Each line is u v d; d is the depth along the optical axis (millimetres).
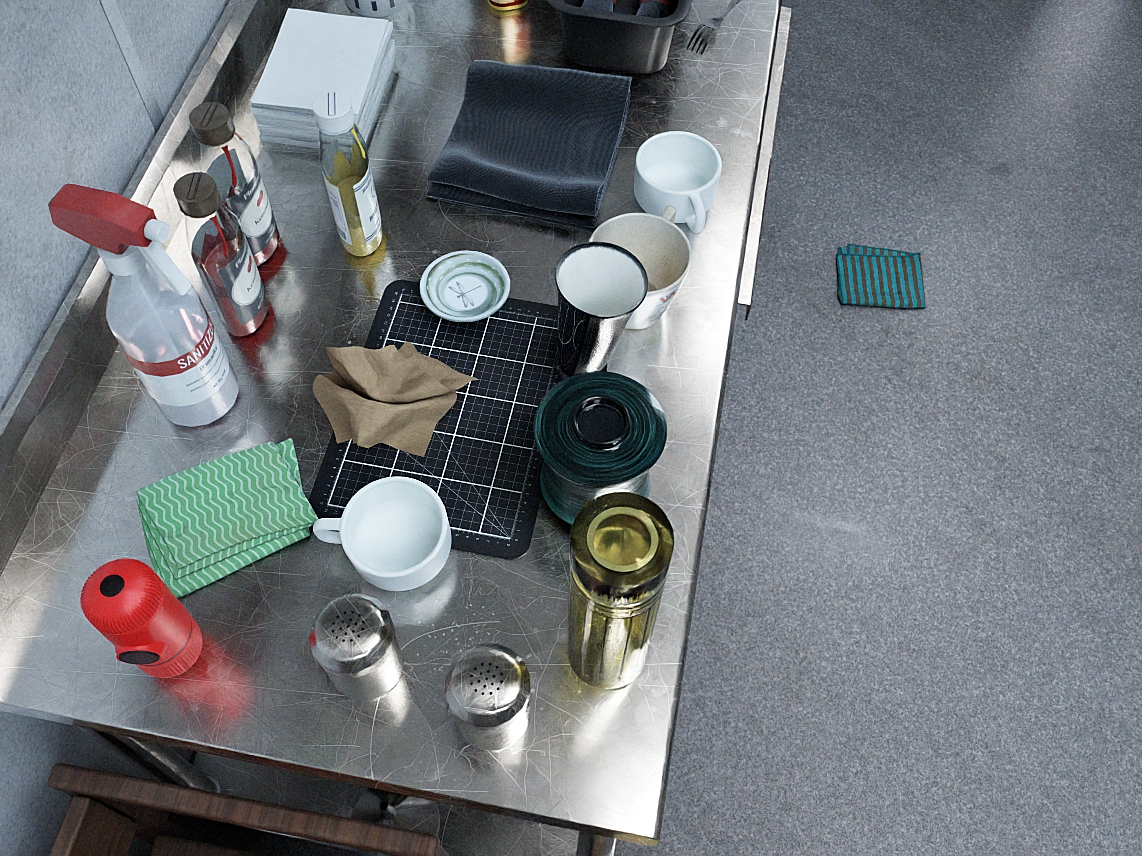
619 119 1251
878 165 2457
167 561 977
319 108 1023
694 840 1696
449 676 843
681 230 1088
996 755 1775
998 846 1701
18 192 973
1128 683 1843
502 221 1207
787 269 2295
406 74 1325
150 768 1287
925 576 1937
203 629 955
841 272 2283
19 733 1134
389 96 1305
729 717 1798
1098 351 2201
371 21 1284
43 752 1190
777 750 1771
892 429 2095
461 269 1153
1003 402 2132
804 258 2311
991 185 2433
